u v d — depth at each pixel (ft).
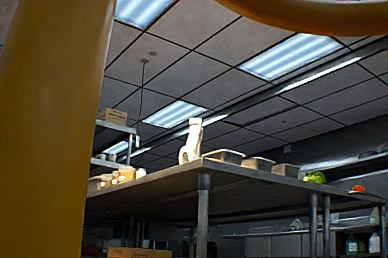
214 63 14.160
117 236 15.488
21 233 0.593
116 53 13.727
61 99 0.700
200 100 17.564
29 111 0.663
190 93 16.880
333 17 2.234
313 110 16.790
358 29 2.244
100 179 9.136
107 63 14.490
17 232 0.591
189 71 14.882
